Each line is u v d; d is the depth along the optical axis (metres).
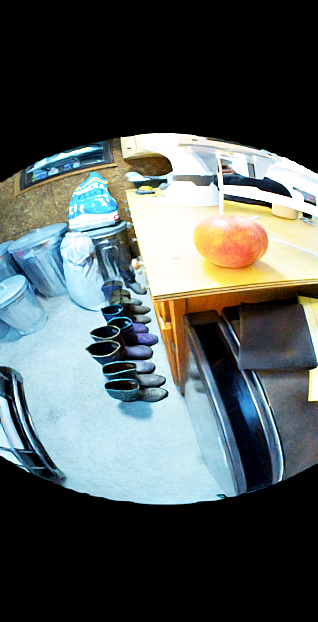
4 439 0.433
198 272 0.223
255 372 0.221
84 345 1.201
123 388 0.881
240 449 0.169
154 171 1.091
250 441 0.176
